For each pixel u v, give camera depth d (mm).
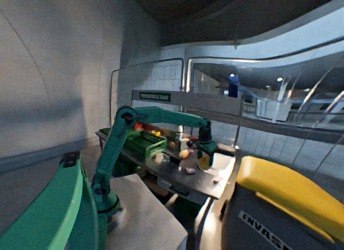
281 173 720
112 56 2803
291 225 560
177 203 1111
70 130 2271
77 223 184
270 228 618
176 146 1409
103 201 386
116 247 379
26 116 1752
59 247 82
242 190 661
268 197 566
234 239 785
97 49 2380
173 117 453
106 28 2406
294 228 558
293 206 535
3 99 1631
